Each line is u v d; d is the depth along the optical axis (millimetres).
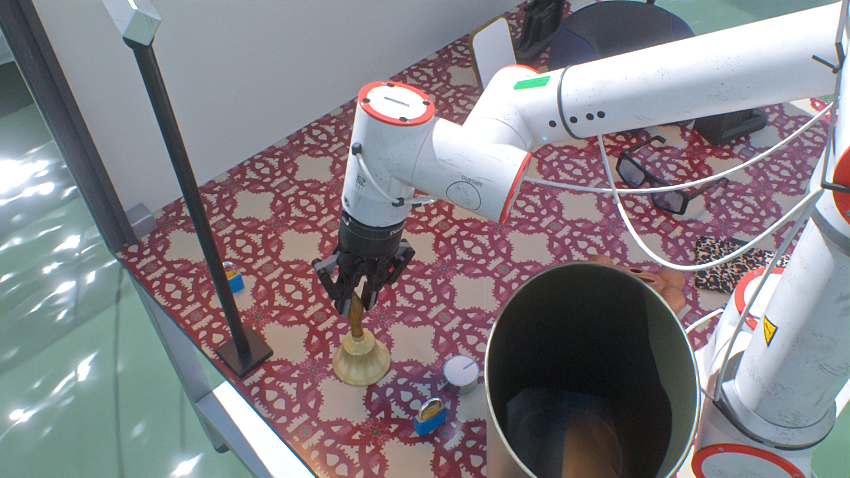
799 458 744
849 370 648
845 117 508
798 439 717
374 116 729
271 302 1126
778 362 669
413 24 1477
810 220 594
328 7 1290
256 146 1345
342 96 1440
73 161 1044
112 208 1139
